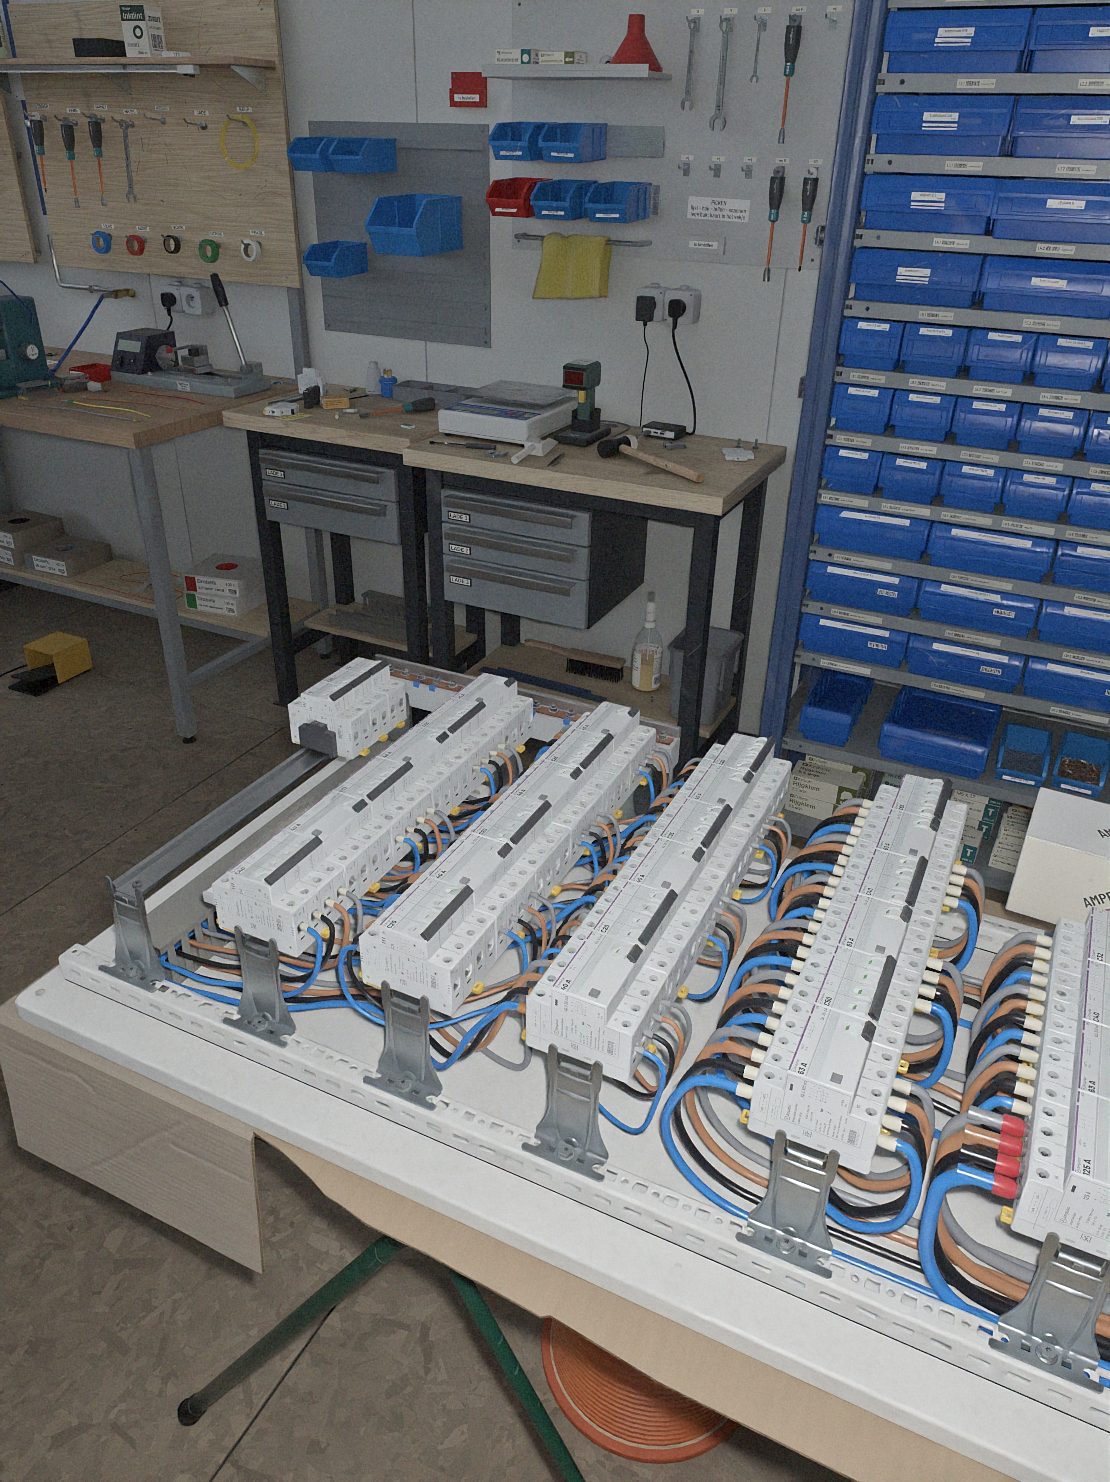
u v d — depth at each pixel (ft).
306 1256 5.539
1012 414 6.542
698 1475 4.670
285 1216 5.740
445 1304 5.328
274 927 2.918
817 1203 2.442
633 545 9.004
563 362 9.280
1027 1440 2.242
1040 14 5.663
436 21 8.500
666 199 8.278
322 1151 2.882
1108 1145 2.167
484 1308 3.141
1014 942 2.958
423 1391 4.957
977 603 7.145
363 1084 2.920
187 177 9.924
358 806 3.170
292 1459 4.691
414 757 3.458
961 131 6.024
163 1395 4.916
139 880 3.208
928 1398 2.313
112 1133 3.292
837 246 6.590
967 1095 2.602
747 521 8.813
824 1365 2.370
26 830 8.827
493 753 3.733
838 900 2.964
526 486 8.208
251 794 3.659
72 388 9.799
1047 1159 2.206
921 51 6.010
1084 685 7.052
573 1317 2.533
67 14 9.732
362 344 10.083
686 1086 2.512
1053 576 7.069
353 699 3.897
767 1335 2.427
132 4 9.024
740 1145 2.821
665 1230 2.610
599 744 3.515
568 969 2.592
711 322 8.579
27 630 12.317
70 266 10.995
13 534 11.985
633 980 2.642
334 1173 2.866
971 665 7.304
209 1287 5.379
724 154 7.960
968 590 7.157
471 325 9.485
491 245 9.106
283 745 10.139
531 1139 2.772
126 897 3.167
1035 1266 2.566
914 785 3.372
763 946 2.912
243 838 4.085
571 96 8.256
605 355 9.086
